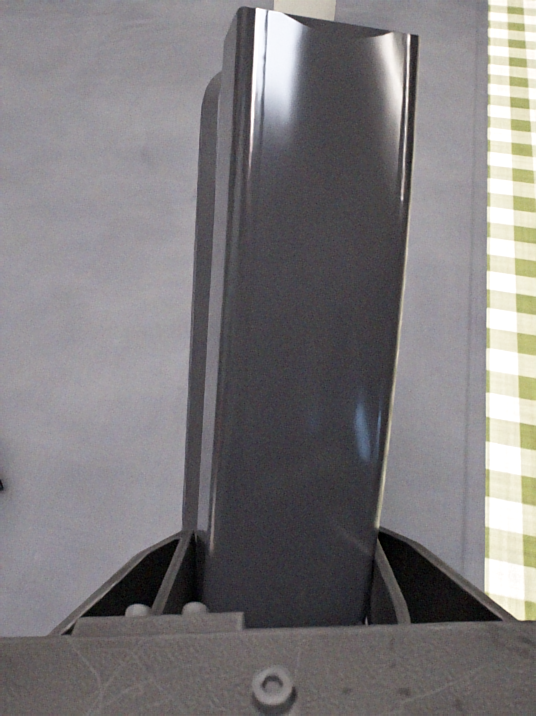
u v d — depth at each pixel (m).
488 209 0.384
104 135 0.432
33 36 0.512
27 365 0.319
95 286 0.350
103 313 0.339
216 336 0.116
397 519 0.269
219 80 0.154
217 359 0.113
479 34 0.504
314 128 0.105
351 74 0.106
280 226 0.106
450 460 0.285
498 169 0.406
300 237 0.106
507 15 0.523
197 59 0.488
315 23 0.105
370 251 0.109
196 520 0.155
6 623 0.247
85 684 0.069
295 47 0.104
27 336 0.330
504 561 0.259
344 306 0.109
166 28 0.517
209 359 0.126
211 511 0.115
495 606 0.112
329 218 0.107
